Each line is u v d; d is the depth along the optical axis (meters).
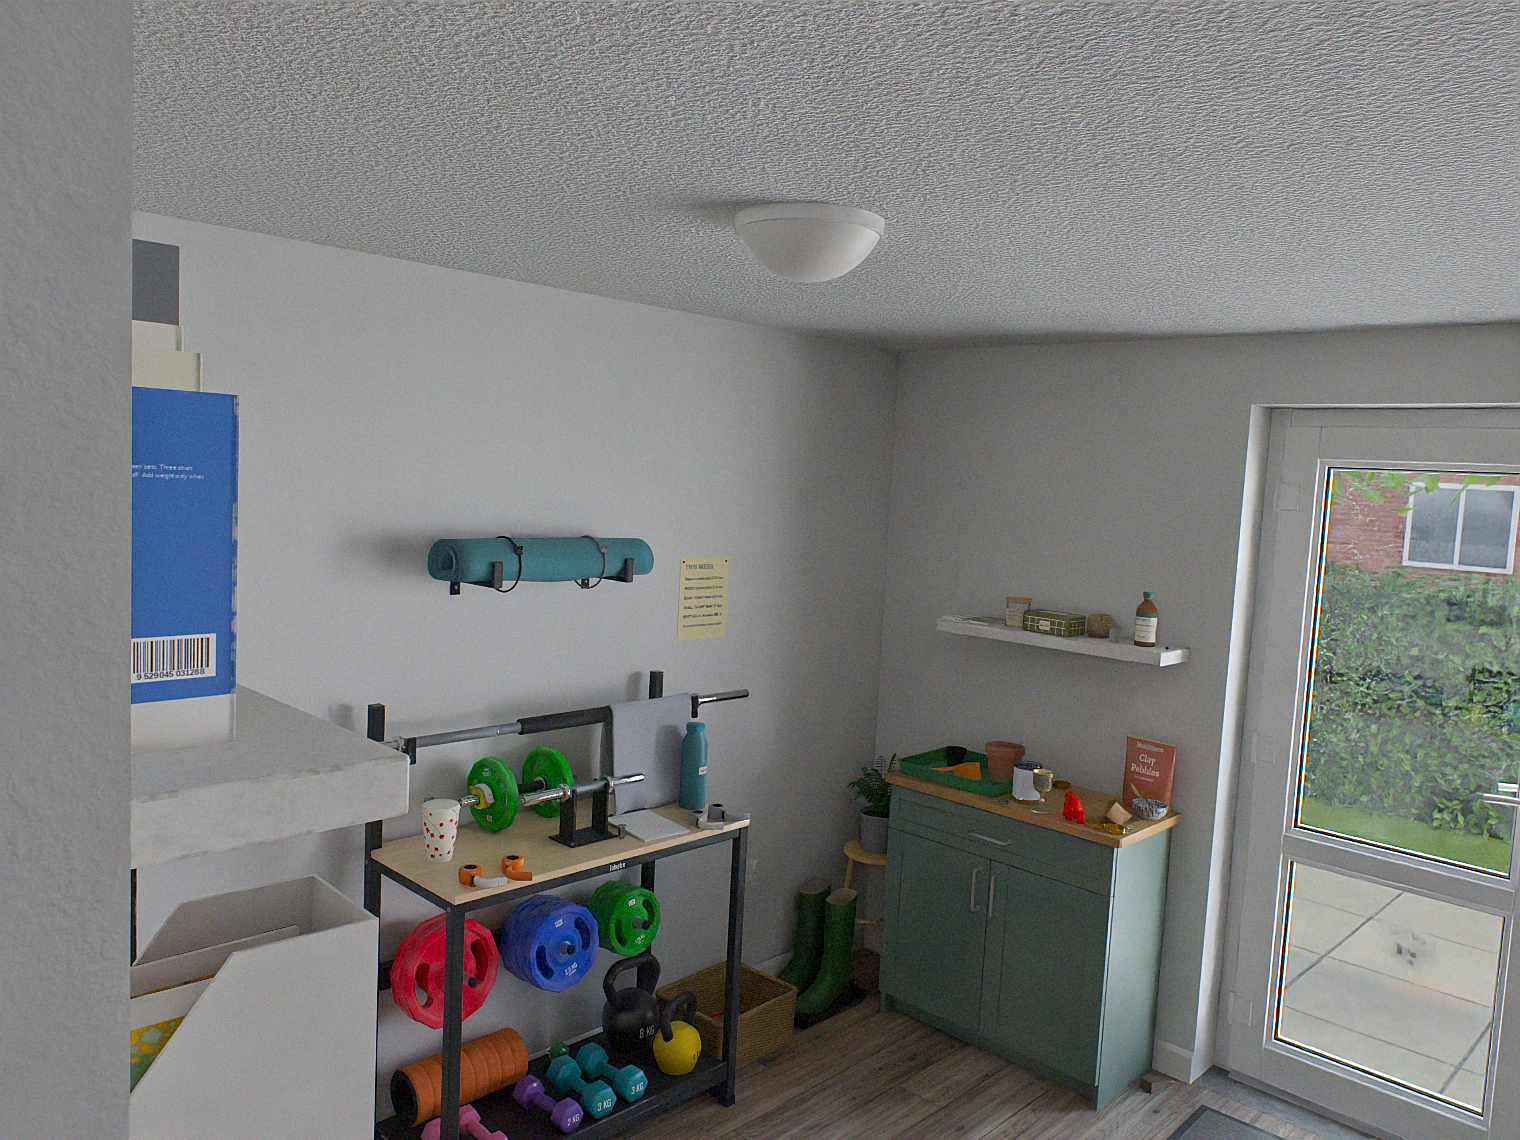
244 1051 0.679
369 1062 0.737
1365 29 1.124
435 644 2.916
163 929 0.732
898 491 4.205
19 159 0.246
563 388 3.124
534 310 3.032
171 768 0.661
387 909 2.891
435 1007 2.837
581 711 3.010
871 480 4.140
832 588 4.040
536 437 3.076
